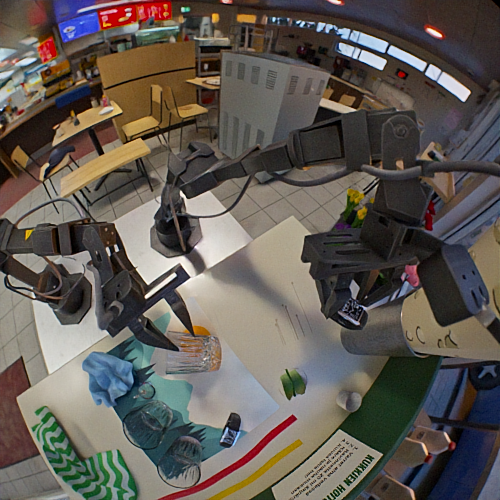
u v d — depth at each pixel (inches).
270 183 72.87
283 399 12.80
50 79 48.08
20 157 33.16
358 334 12.90
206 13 97.78
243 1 79.68
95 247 7.44
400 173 3.50
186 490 7.73
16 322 34.11
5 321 32.60
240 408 12.08
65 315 18.32
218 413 11.71
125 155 48.74
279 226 20.80
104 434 9.07
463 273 2.46
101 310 4.14
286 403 12.64
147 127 58.19
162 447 9.56
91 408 9.96
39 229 5.97
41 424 6.72
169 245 24.64
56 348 16.24
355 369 14.24
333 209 70.59
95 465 7.01
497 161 13.01
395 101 99.50
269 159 7.10
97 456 7.63
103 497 5.04
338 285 6.08
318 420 11.92
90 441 8.30
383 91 101.70
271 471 9.42
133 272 8.96
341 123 4.89
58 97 57.37
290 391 13.08
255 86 41.13
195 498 7.40
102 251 7.56
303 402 12.72
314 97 44.27
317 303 17.09
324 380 13.72
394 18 32.08
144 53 44.17
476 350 3.61
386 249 4.95
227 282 17.17
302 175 78.46
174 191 16.04
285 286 17.58
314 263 5.66
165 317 14.87
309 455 10.16
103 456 7.81
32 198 58.77
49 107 58.64
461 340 4.41
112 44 75.84
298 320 16.17
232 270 17.77
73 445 7.48
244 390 12.83
